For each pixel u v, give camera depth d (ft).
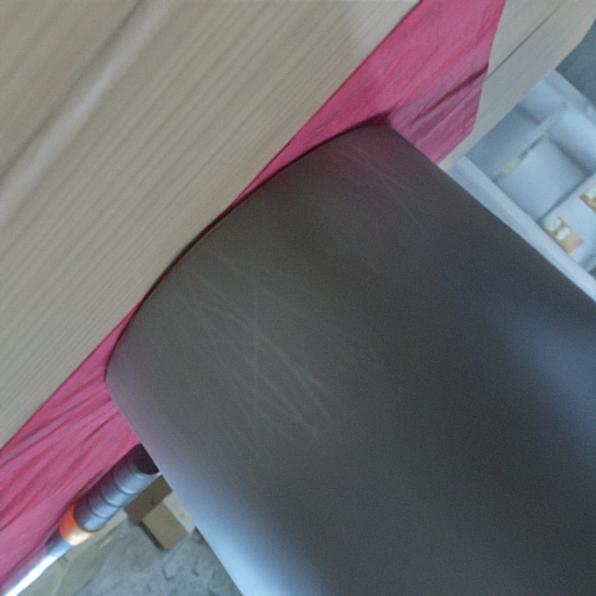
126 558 7.928
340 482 0.416
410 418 0.410
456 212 0.526
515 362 0.428
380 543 0.400
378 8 0.398
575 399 0.420
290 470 0.434
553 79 7.545
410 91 0.612
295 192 0.490
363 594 0.405
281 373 0.442
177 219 0.436
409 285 0.453
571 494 0.383
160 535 8.464
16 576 1.333
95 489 1.102
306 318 0.446
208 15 0.269
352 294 0.448
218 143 0.385
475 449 0.397
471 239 0.503
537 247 7.994
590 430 0.407
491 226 0.542
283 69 0.368
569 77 9.340
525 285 0.486
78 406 0.639
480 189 8.051
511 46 0.819
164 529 8.442
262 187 0.494
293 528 0.434
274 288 0.459
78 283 0.397
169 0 0.246
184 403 0.490
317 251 0.464
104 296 0.451
